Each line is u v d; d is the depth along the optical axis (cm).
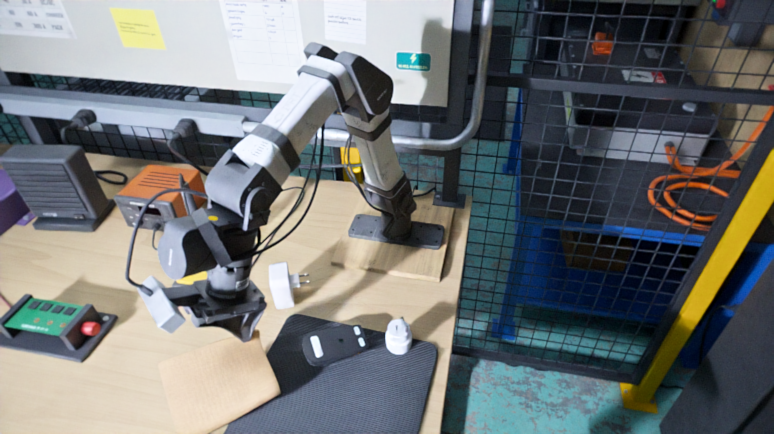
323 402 76.3
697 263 128.9
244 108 108.8
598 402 171.6
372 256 99.5
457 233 106.5
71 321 83.5
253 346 76.3
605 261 194.7
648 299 186.1
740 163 178.1
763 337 113.7
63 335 81.3
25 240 107.3
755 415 133.6
